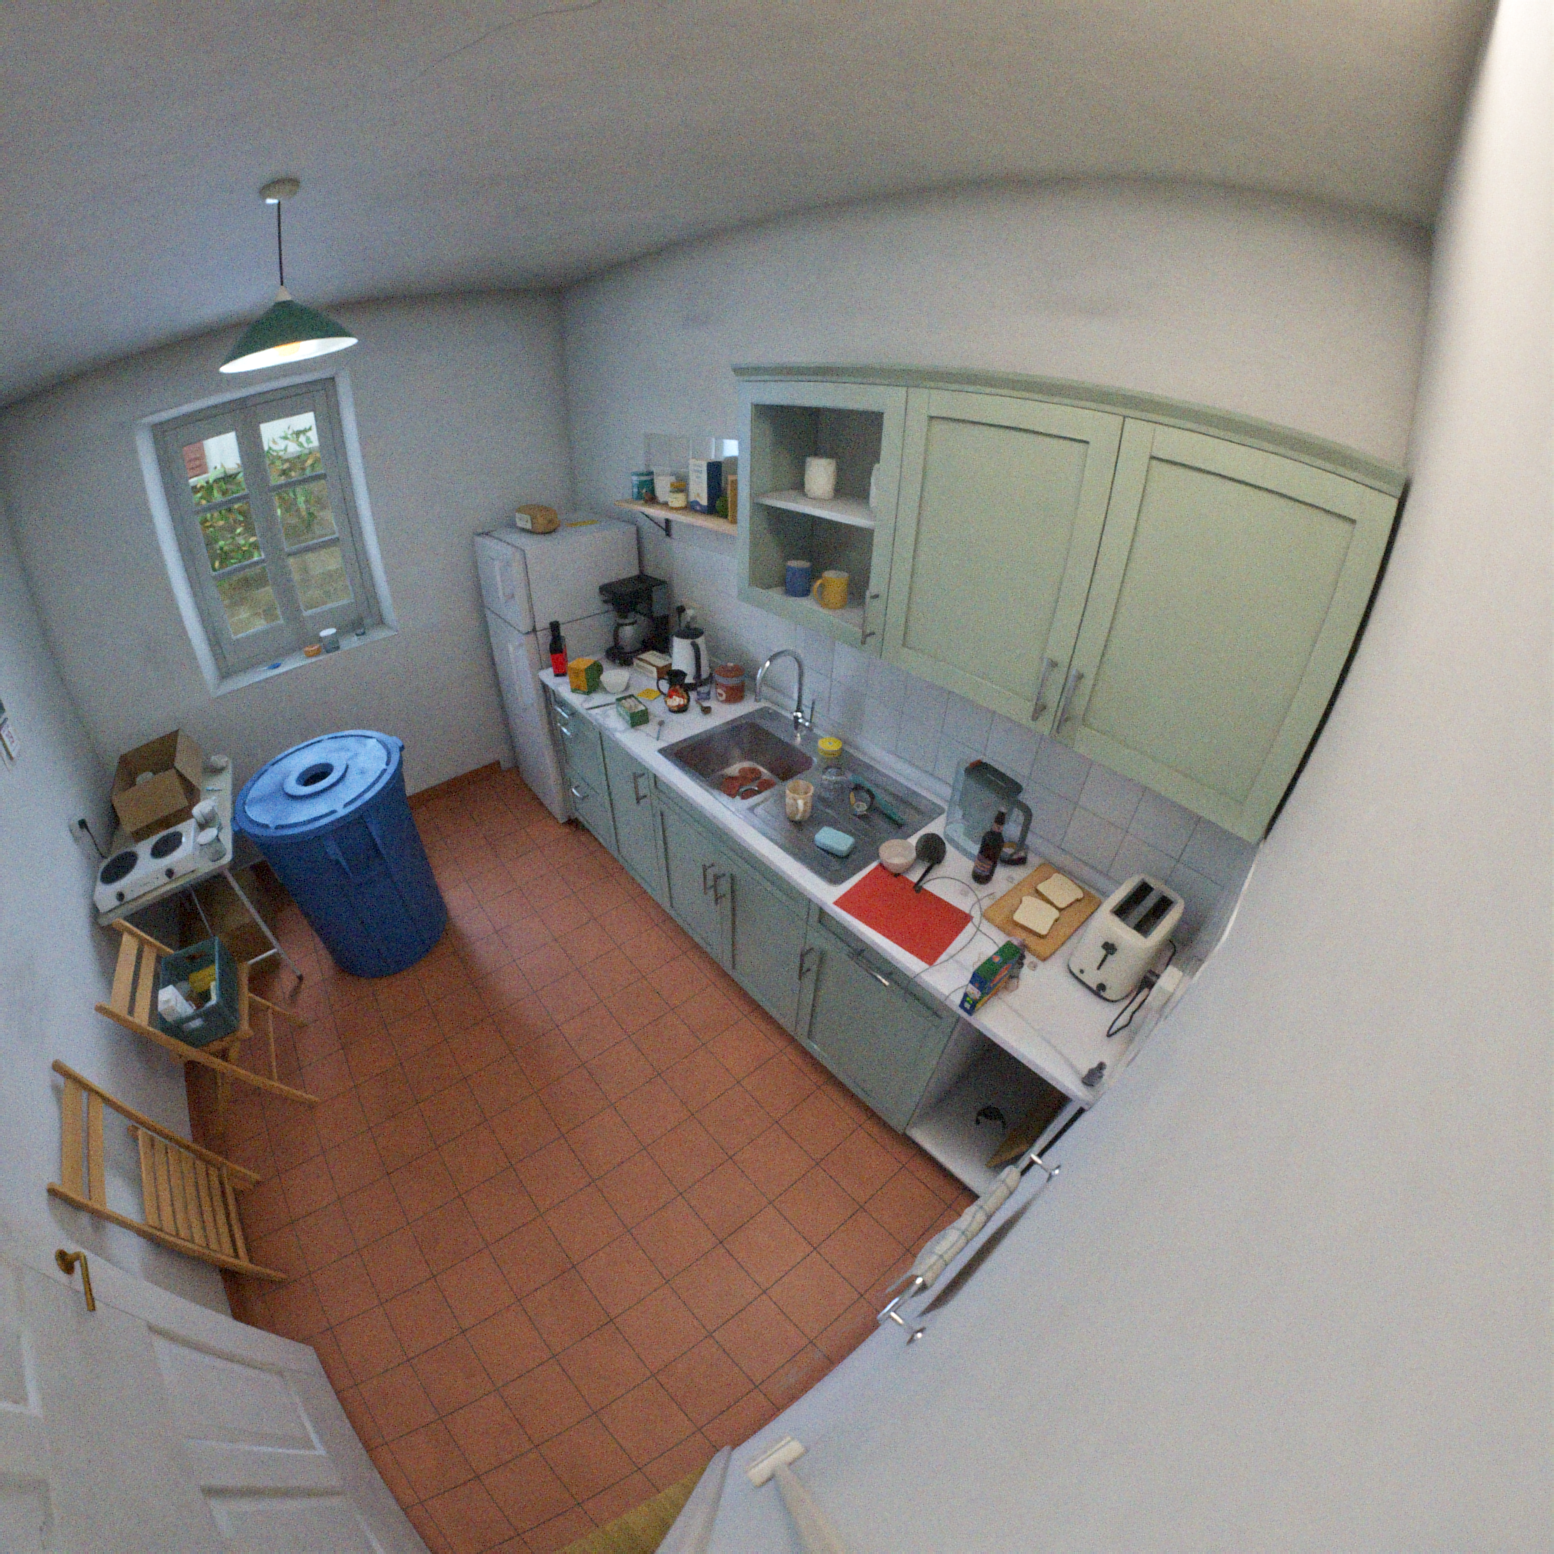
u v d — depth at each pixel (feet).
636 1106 6.307
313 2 0.725
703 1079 6.625
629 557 8.701
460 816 10.440
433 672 9.802
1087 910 4.751
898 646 4.654
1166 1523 0.173
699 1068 6.742
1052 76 1.573
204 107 1.019
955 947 4.558
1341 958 0.743
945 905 4.925
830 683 6.868
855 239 4.267
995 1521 0.336
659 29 1.488
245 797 6.137
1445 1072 0.292
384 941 7.169
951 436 3.601
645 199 4.058
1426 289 1.507
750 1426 3.625
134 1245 2.734
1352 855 0.978
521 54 1.536
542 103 2.088
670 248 5.882
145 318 3.389
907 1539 0.413
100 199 1.207
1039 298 3.467
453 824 10.251
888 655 4.769
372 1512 2.140
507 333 7.830
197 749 6.987
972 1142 5.520
